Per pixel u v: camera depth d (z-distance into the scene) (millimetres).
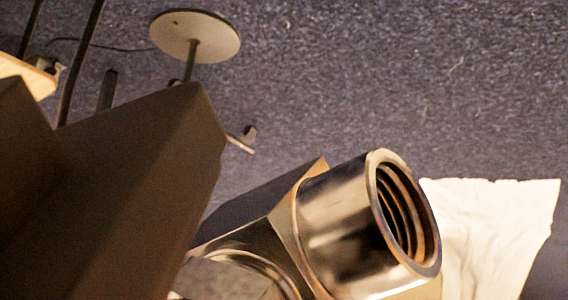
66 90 1606
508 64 2179
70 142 56
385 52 2180
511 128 2544
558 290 4337
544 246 3642
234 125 2720
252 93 2484
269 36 2159
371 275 79
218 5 2041
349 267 79
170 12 2075
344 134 2705
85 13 2136
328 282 81
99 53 2335
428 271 81
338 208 79
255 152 2924
